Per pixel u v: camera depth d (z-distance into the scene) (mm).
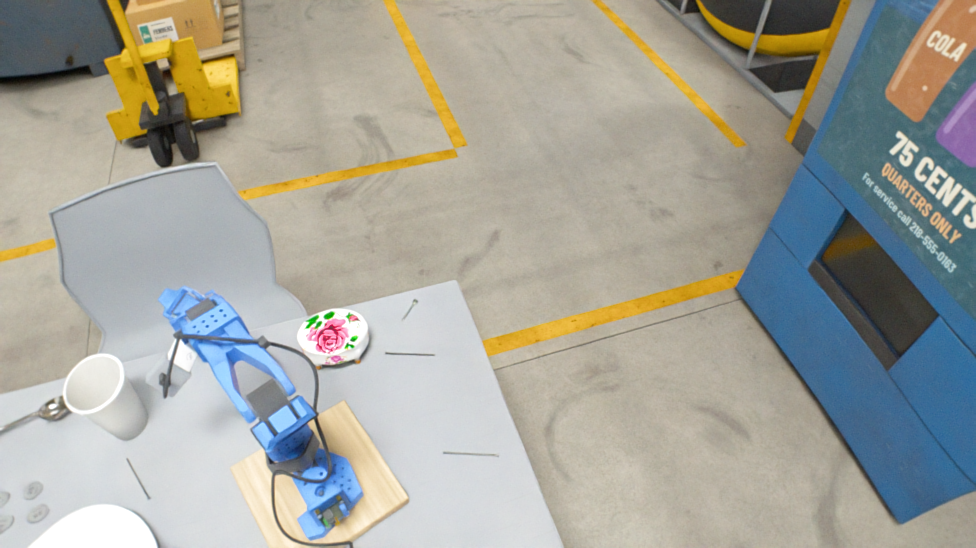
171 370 559
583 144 2382
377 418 792
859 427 1447
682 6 3063
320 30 2952
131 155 2293
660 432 1577
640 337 1775
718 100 2617
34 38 2473
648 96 2618
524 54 2827
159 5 2395
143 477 725
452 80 2665
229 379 532
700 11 3132
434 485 735
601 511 1438
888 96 1134
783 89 2625
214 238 1131
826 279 1461
